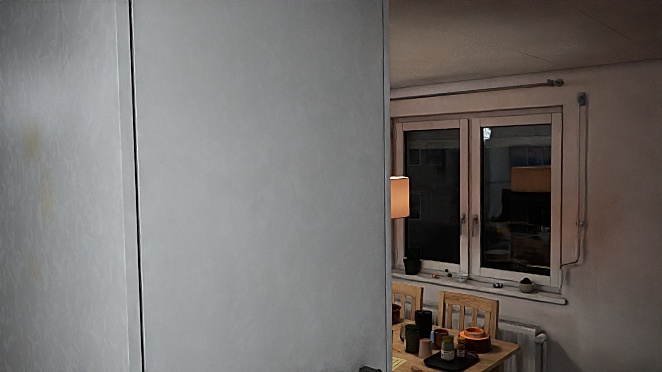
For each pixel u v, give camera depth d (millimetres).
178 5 745
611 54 2951
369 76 1063
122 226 696
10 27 914
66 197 803
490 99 3795
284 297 908
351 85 1023
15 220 947
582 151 3412
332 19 978
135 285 709
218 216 804
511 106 3699
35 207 884
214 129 795
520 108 3725
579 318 3478
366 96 1057
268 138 873
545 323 3624
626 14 2093
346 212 1022
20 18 883
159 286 735
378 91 1085
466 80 3908
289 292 917
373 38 1069
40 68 841
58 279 839
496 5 1936
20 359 967
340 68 998
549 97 3528
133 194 704
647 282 3210
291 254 918
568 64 3265
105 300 738
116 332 722
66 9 770
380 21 1084
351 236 1035
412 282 4307
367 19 1053
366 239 1069
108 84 701
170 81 739
